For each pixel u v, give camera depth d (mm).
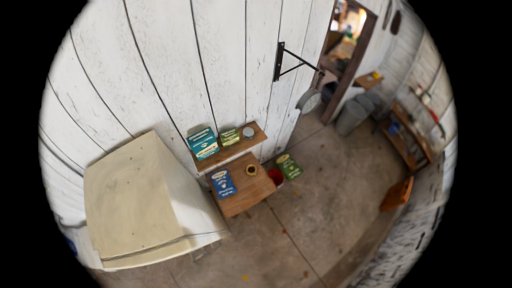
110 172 540
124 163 576
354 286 878
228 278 1286
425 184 1220
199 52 595
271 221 1738
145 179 541
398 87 1928
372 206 1725
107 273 851
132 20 306
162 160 640
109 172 539
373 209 1693
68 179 463
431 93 1142
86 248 556
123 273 1006
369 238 1429
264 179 1450
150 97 601
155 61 492
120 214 434
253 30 615
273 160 2206
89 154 535
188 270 1303
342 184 1992
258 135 1142
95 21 193
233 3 459
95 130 493
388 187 1869
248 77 848
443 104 868
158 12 345
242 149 1071
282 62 883
